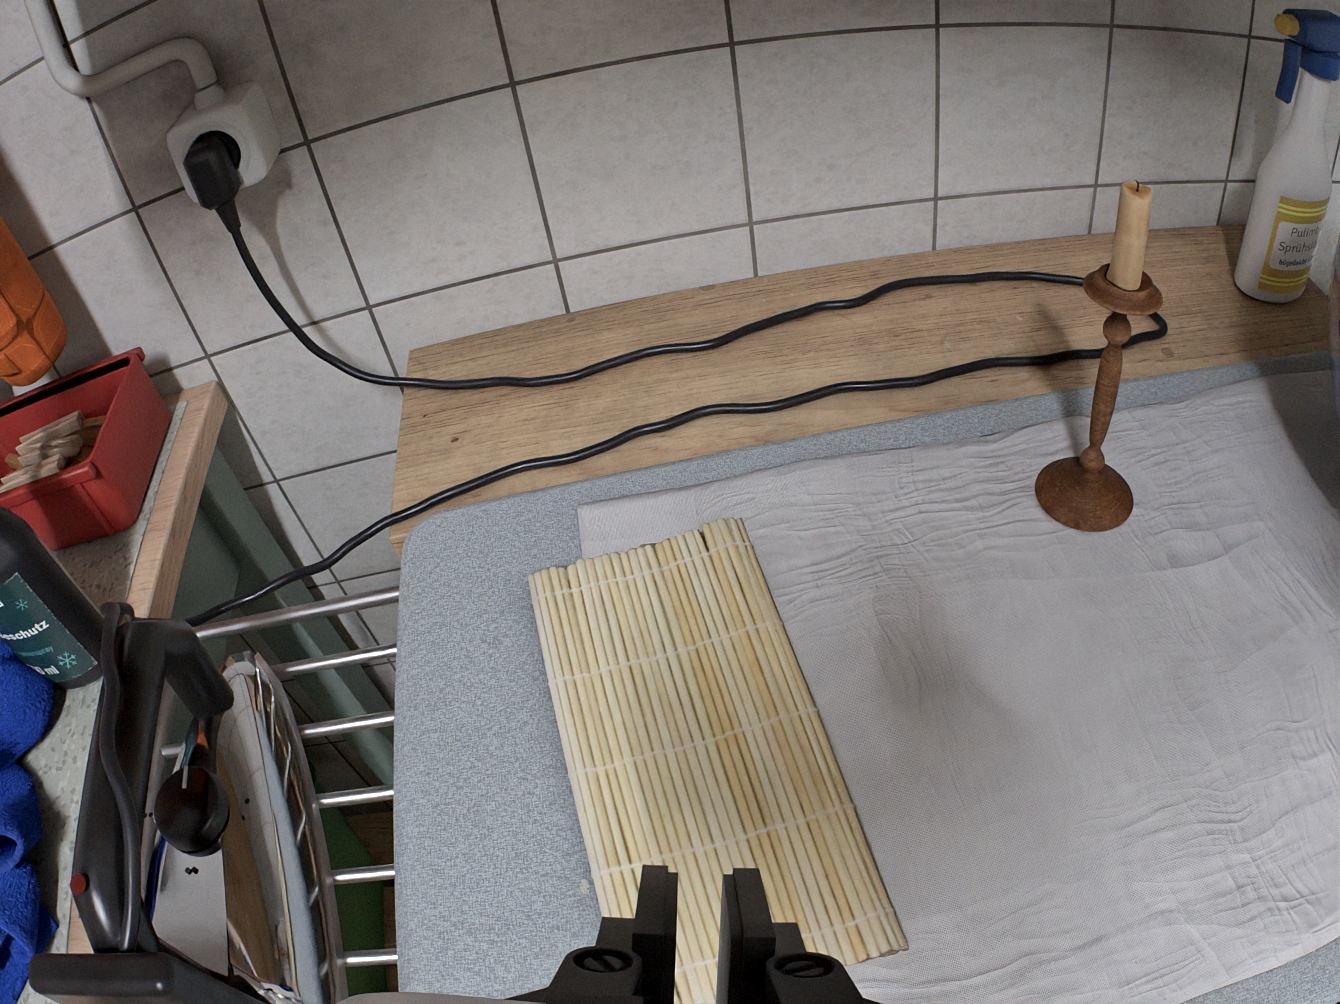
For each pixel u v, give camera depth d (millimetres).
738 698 422
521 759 426
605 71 555
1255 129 629
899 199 665
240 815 366
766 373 617
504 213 626
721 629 447
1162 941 324
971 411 539
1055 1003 317
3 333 483
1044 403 537
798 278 686
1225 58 575
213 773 378
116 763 287
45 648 444
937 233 693
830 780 387
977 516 486
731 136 608
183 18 451
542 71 547
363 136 556
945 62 577
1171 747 382
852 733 414
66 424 594
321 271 630
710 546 478
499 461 593
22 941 338
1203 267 656
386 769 1041
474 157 587
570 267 671
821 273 687
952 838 374
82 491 523
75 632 454
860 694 426
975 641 436
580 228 647
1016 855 364
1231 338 596
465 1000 98
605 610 466
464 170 593
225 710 406
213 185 487
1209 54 573
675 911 150
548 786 415
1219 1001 301
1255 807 354
